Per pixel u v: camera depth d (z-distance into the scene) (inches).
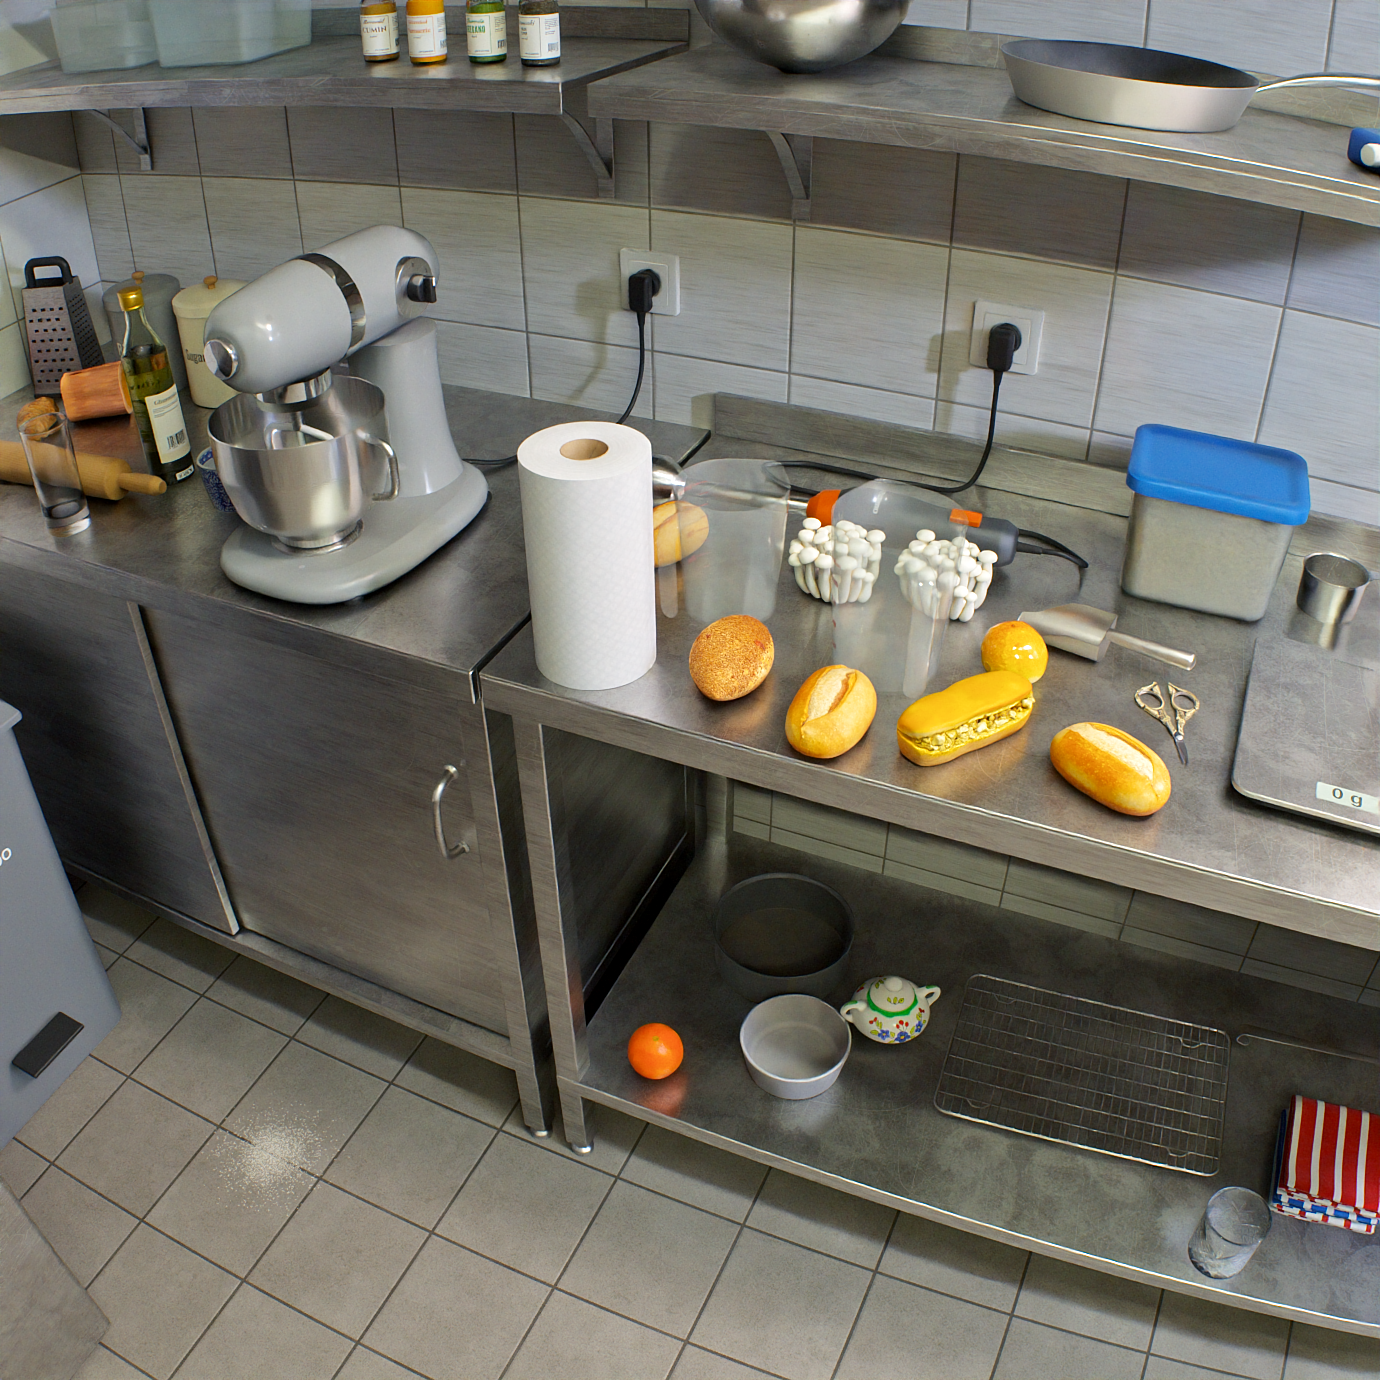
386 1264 64.37
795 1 43.43
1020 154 41.66
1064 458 60.07
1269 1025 67.90
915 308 59.61
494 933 61.23
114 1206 66.02
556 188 63.77
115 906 86.14
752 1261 65.05
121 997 79.23
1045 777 44.31
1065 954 73.05
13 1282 50.35
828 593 53.25
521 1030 65.25
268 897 70.99
